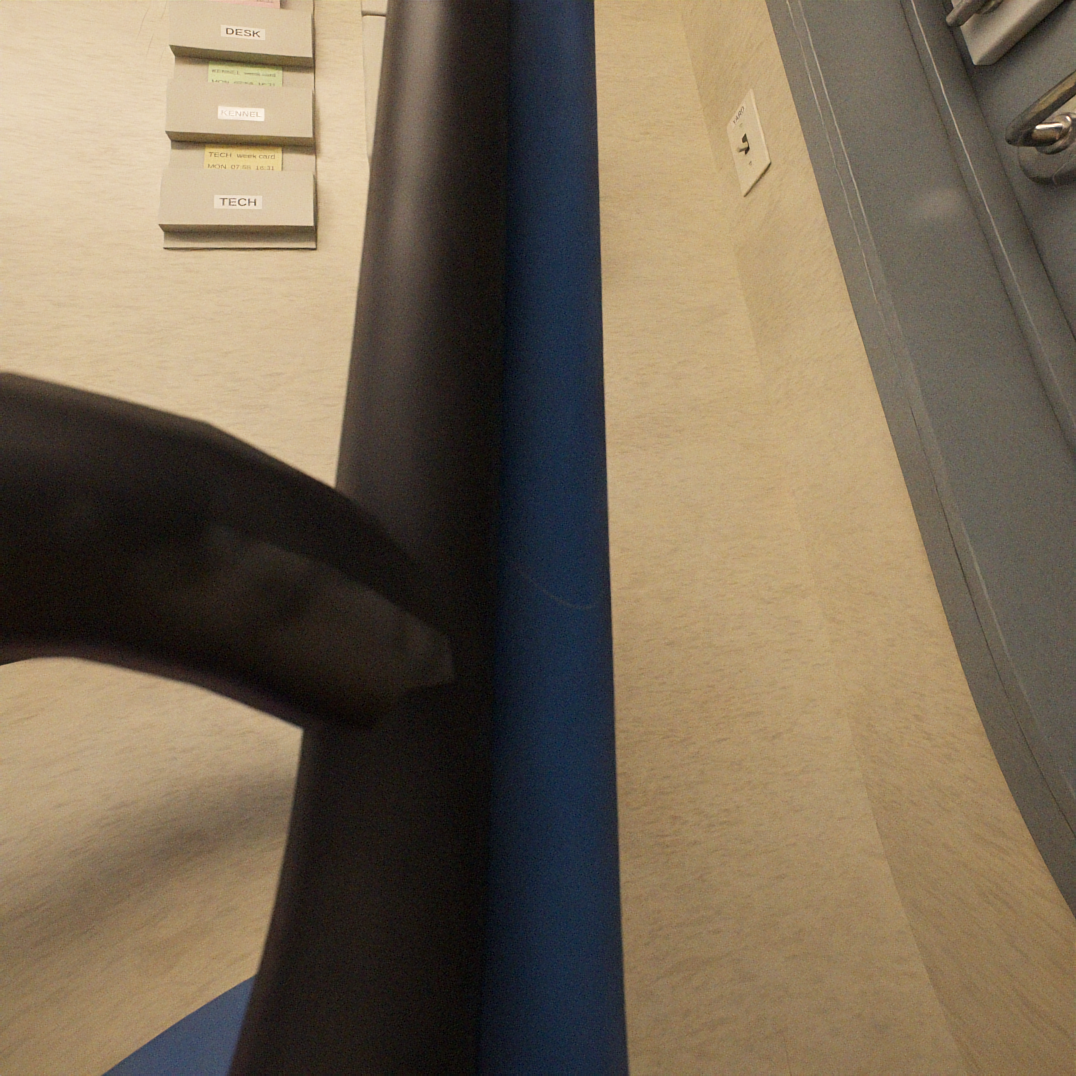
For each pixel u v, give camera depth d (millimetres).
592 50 146
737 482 753
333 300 728
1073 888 474
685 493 735
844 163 623
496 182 98
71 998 524
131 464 52
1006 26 614
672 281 831
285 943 63
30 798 545
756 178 794
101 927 532
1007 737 490
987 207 616
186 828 551
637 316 802
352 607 62
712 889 610
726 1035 583
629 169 878
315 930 62
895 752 620
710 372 796
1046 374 568
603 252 824
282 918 65
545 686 92
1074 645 493
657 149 900
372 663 64
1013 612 492
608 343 781
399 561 68
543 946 82
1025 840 508
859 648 660
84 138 735
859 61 669
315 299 725
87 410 53
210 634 54
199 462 55
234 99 767
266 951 66
